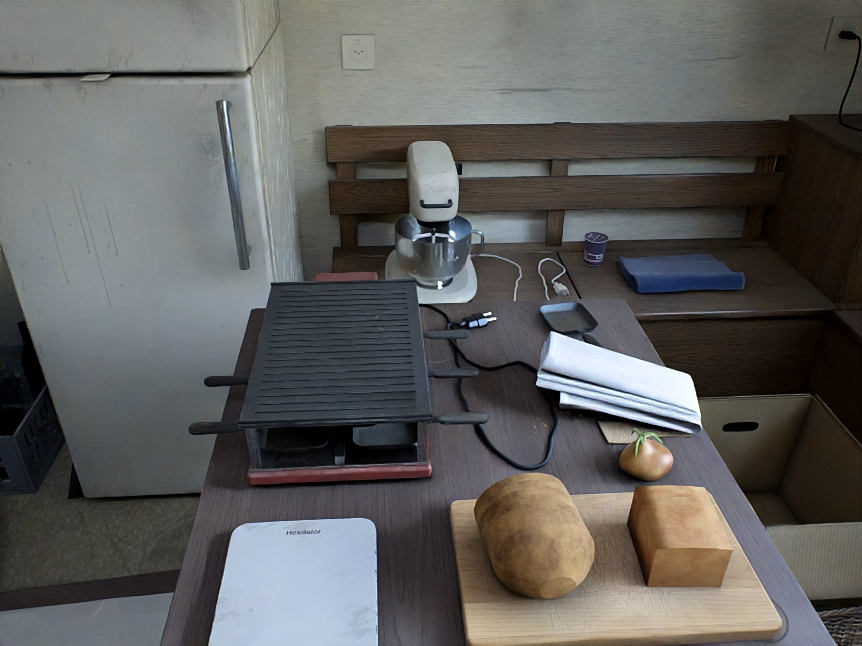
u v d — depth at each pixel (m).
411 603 0.779
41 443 1.958
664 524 0.770
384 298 1.114
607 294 1.937
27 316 1.561
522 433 1.021
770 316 1.916
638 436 1.011
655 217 2.238
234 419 1.042
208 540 0.851
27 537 1.796
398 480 0.938
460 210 2.101
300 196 2.120
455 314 1.300
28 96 1.321
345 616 0.744
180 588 0.793
